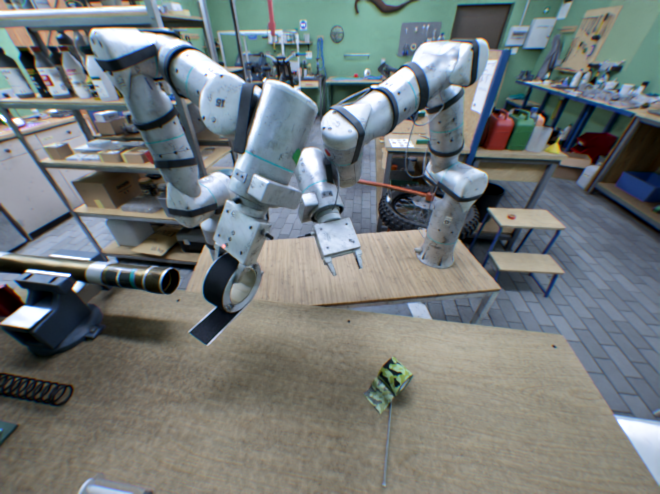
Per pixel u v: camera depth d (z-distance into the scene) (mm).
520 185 3377
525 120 1798
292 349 650
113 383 590
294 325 705
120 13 1158
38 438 509
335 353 640
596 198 3080
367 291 1023
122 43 568
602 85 3801
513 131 1836
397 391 533
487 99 1679
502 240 2461
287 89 395
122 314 741
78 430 519
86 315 706
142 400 561
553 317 1775
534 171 1951
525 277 2077
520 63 5527
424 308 1665
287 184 471
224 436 508
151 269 627
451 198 945
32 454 489
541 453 481
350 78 5866
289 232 2609
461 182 892
